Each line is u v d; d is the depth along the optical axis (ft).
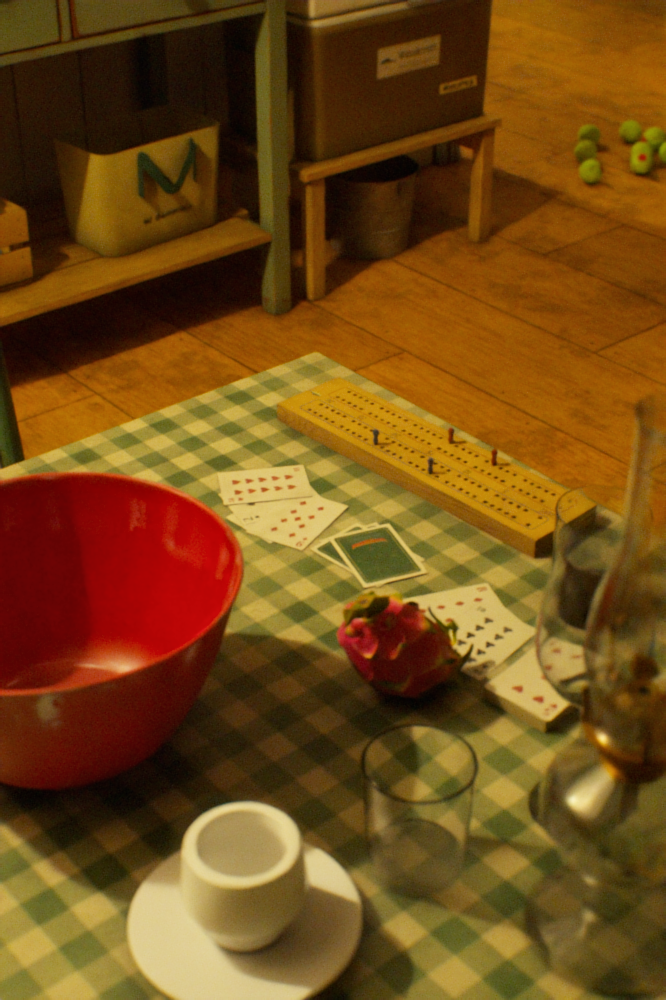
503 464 4.901
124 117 11.257
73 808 3.639
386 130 11.871
